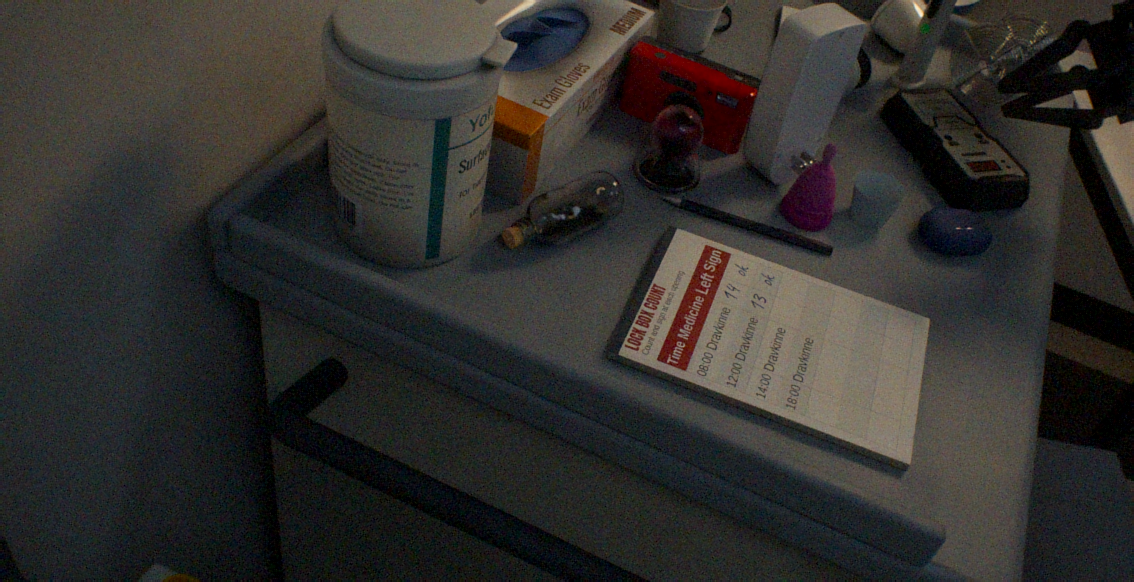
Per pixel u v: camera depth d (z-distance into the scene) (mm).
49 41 543
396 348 677
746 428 659
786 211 826
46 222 594
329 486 884
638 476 705
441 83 610
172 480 850
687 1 977
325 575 992
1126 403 1790
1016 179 877
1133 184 1141
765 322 724
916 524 588
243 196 689
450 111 625
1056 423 2185
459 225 703
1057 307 2420
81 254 633
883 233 840
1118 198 1122
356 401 788
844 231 833
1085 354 2369
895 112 947
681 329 704
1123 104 825
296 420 695
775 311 735
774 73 788
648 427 625
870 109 983
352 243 704
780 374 689
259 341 897
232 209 679
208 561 975
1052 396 2244
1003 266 836
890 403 688
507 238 724
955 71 1071
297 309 695
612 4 904
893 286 792
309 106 819
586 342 690
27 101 545
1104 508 1611
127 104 619
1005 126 1005
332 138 661
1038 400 732
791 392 679
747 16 1079
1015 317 791
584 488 739
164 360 767
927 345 749
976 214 845
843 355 714
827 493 597
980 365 743
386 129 625
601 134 872
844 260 805
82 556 768
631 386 626
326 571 986
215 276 788
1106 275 2326
